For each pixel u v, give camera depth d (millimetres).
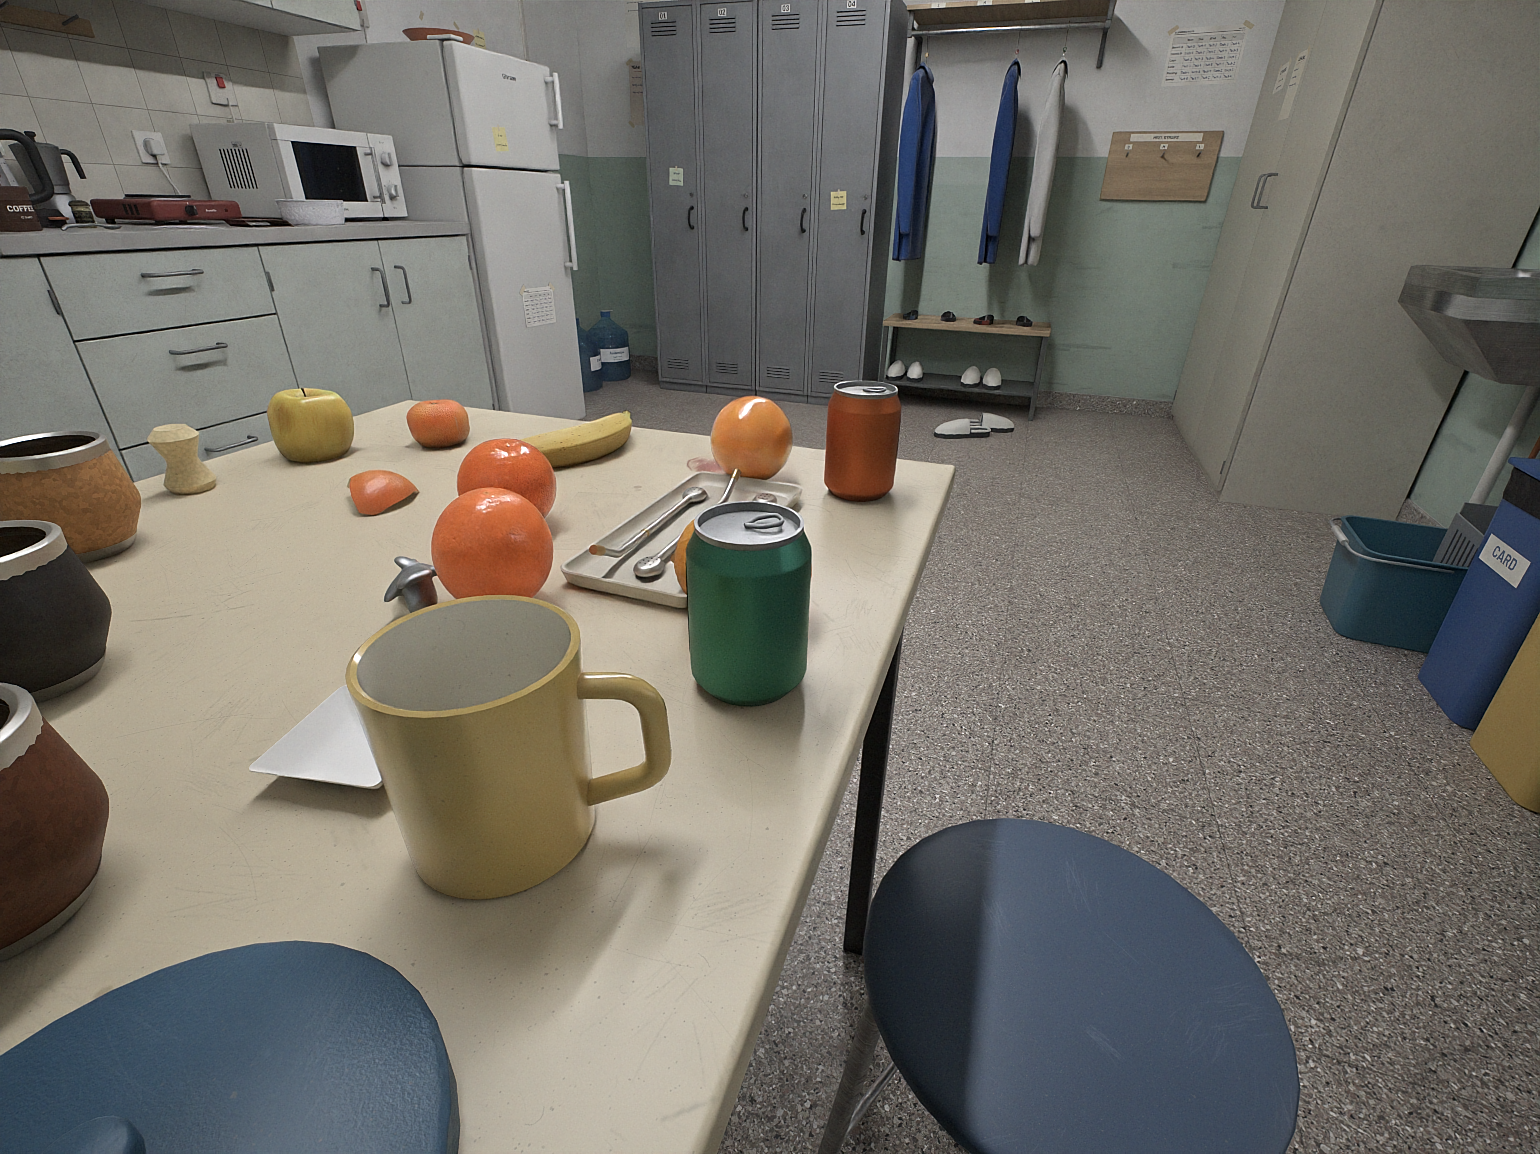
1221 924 601
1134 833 1275
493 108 2604
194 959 241
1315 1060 939
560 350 3218
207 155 2256
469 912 276
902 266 3908
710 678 381
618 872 294
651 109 3545
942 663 1737
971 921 597
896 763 1424
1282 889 1174
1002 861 651
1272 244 2572
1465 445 2279
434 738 238
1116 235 3528
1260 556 2304
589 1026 239
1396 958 1069
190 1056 214
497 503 439
